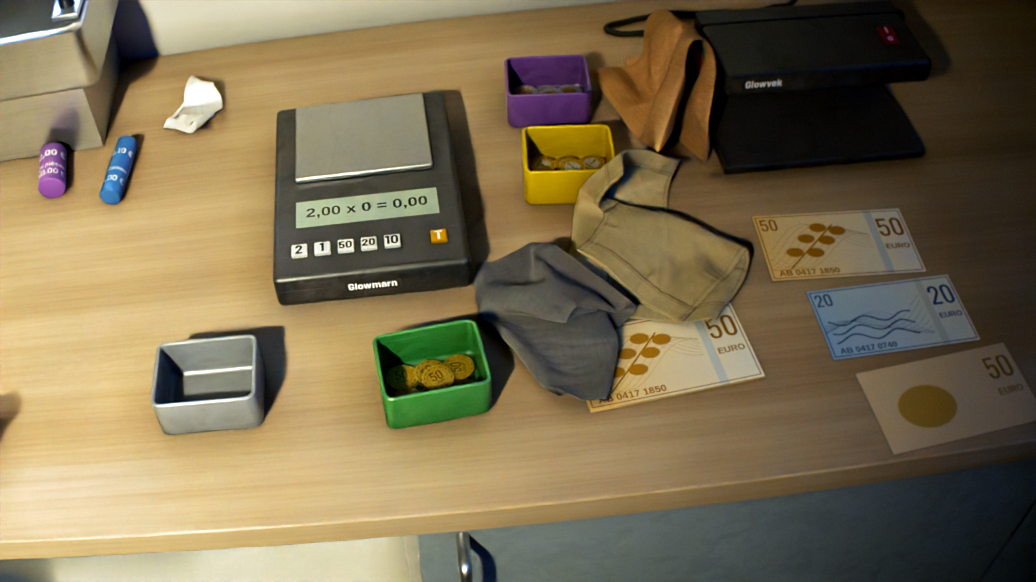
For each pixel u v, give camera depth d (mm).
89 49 1008
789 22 880
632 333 809
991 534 809
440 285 865
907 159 876
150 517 787
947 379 718
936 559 840
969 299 762
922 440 691
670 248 847
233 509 779
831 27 865
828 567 845
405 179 920
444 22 1138
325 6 1144
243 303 914
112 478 818
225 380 858
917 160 872
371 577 1046
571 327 811
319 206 917
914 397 716
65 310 950
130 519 789
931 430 694
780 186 885
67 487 820
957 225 814
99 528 789
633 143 955
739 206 878
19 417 877
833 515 779
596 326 802
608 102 1000
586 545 813
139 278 959
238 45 1179
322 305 895
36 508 812
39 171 1059
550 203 920
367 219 896
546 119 984
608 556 826
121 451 834
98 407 868
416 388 816
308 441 806
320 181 939
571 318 815
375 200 909
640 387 775
